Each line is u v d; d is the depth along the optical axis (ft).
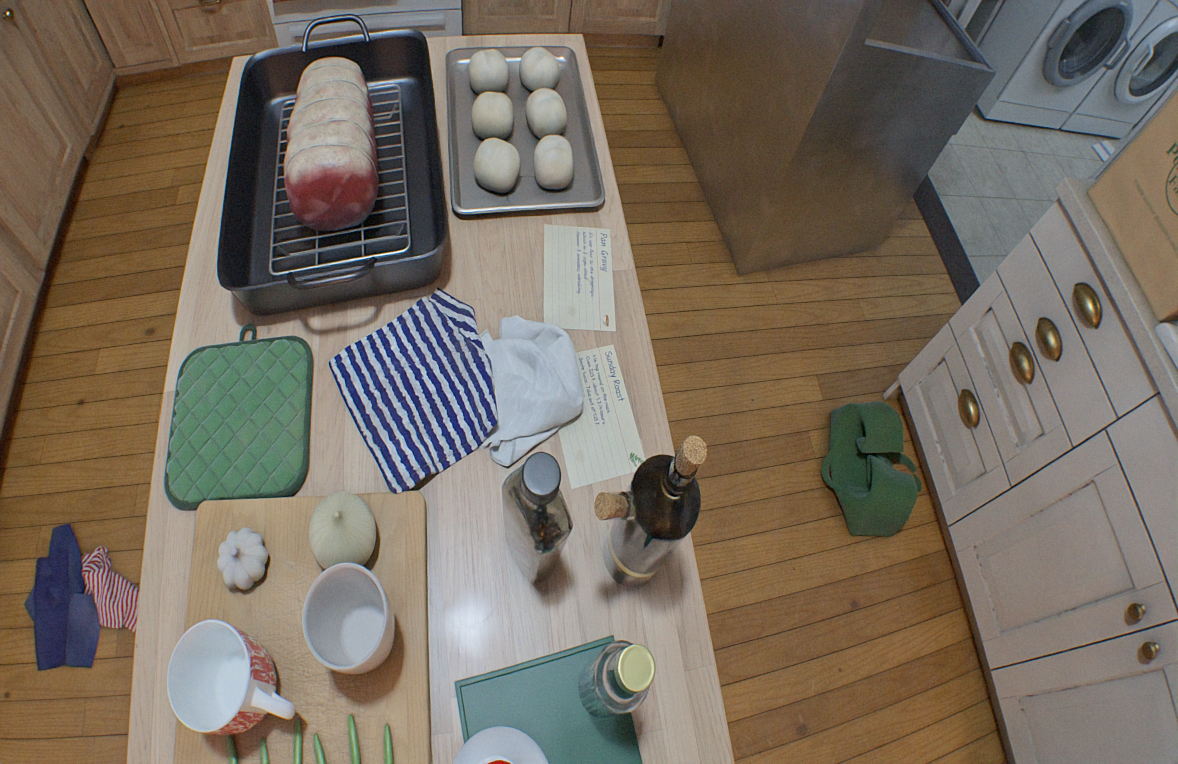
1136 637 3.396
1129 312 3.343
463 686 1.927
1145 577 3.338
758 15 5.432
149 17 6.062
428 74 2.786
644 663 1.471
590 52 8.121
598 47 8.196
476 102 2.870
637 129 7.559
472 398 2.313
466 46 3.277
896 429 5.641
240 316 2.381
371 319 2.460
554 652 2.021
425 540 2.074
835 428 5.841
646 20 7.707
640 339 2.597
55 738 3.881
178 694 1.503
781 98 5.362
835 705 4.921
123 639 4.300
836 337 6.609
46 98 5.130
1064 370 3.958
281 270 2.485
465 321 2.461
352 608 1.889
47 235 5.189
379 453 2.215
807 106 5.015
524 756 1.235
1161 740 3.161
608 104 7.690
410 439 2.224
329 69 2.459
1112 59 8.214
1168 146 3.077
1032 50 7.939
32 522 4.523
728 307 6.556
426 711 1.826
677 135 7.620
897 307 6.954
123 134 6.517
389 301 2.508
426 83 2.887
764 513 5.603
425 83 2.940
